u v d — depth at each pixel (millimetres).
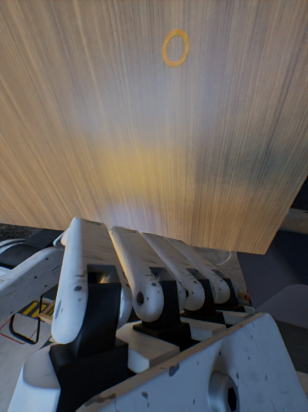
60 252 467
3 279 348
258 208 236
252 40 141
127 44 165
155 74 174
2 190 390
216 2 134
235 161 205
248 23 136
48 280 442
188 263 65
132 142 227
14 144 289
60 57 188
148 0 143
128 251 55
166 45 157
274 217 238
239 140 190
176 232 315
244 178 215
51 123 243
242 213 249
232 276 1466
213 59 155
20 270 368
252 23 135
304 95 153
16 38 188
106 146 242
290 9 126
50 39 180
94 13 158
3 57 205
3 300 335
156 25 151
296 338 1344
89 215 357
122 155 244
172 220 298
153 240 78
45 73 203
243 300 1659
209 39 147
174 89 177
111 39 166
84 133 239
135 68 175
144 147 227
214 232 288
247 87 160
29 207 403
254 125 177
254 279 860
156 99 187
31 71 206
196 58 157
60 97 216
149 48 162
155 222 313
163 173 244
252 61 148
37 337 1392
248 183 218
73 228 54
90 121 225
